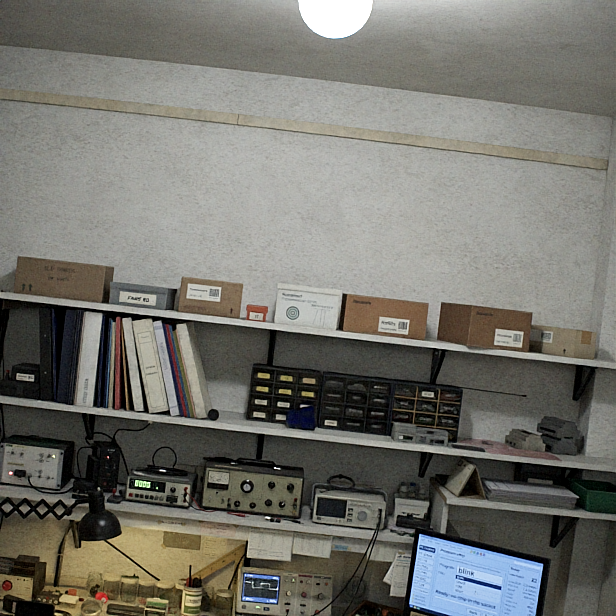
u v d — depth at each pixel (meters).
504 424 3.874
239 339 3.852
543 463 3.527
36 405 3.496
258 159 3.839
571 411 3.877
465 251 3.858
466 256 3.858
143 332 3.520
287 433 3.511
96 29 3.407
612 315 3.721
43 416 3.847
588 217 3.862
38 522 3.855
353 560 3.869
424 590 3.434
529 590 3.235
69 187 3.830
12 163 3.825
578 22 2.680
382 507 3.540
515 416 3.874
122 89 3.825
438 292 3.860
